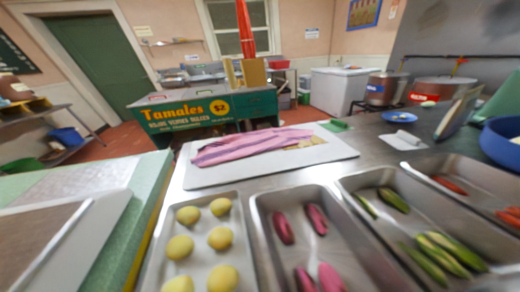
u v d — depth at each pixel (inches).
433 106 32.79
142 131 115.55
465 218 10.66
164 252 11.92
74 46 104.58
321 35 122.26
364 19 94.57
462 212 10.77
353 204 11.75
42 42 92.83
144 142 99.47
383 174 15.24
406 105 67.07
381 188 14.87
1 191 18.00
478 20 55.80
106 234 11.52
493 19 52.87
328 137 24.38
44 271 7.91
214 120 61.25
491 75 56.54
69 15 95.11
